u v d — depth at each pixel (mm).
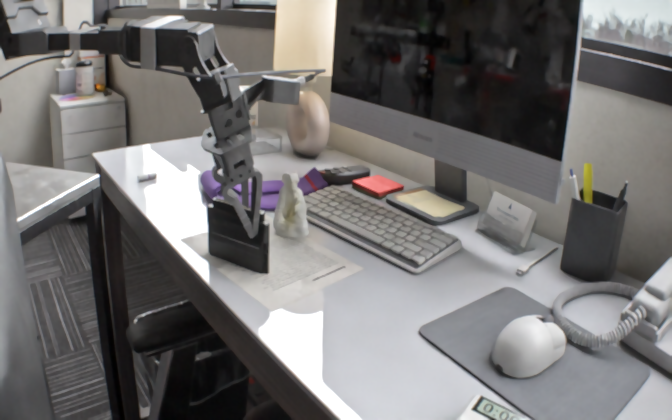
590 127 786
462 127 811
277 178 1043
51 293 2111
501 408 427
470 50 779
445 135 842
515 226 790
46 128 3037
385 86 940
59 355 1736
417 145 895
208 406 1184
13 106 2854
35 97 2939
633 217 743
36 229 783
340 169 1047
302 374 496
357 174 1041
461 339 558
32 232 773
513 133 735
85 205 919
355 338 557
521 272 710
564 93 659
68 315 1976
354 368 510
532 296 658
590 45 819
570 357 528
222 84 588
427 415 451
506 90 736
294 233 782
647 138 706
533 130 707
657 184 702
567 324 564
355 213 849
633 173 734
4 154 2882
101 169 1111
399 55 902
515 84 722
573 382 488
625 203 696
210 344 1404
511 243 815
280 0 1094
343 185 1028
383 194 968
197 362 1119
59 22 2926
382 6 920
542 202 883
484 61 760
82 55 2896
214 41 619
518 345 497
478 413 422
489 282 689
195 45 571
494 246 800
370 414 450
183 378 770
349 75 1017
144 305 2109
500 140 756
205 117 1978
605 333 530
